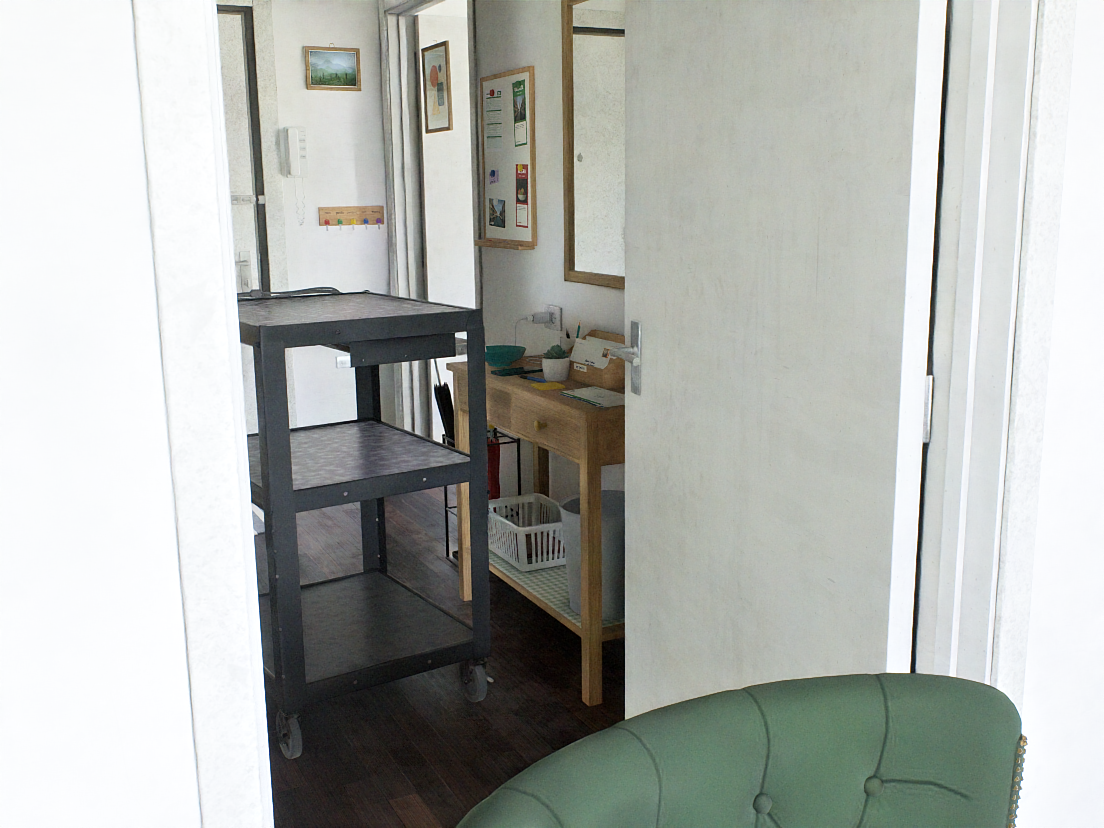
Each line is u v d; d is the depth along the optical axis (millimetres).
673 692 2203
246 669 959
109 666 918
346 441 3038
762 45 1697
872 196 1469
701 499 2017
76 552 891
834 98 1532
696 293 1971
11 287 836
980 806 1013
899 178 1414
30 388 854
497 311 4040
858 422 1540
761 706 1019
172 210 867
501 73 3767
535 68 3571
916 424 1464
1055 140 1296
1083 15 1299
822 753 1020
